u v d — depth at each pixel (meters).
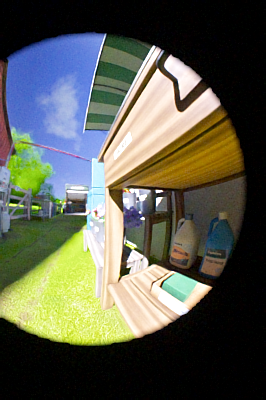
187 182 0.253
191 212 0.395
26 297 0.198
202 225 0.281
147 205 0.574
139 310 0.087
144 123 0.111
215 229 0.113
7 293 0.154
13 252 0.657
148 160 0.119
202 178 0.183
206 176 0.159
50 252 0.902
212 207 0.229
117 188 0.315
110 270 0.272
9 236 1.032
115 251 0.293
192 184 0.276
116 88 0.671
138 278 0.255
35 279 0.396
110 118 1.231
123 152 0.192
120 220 0.321
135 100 0.118
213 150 0.055
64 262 0.733
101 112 1.093
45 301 0.223
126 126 0.169
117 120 0.195
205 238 0.227
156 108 0.078
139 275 0.274
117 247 0.297
